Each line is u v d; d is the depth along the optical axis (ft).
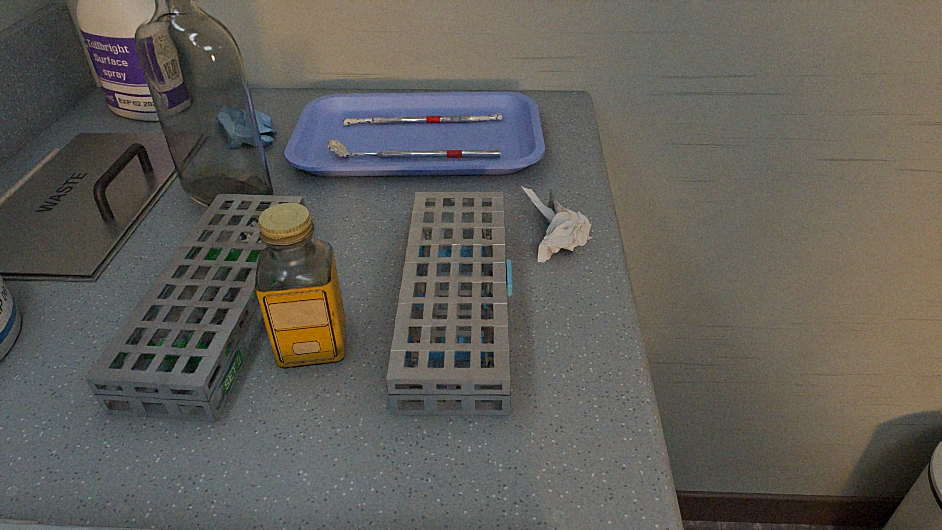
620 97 2.572
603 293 1.613
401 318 1.398
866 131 2.605
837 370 3.427
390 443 1.274
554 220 1.747
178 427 1.309
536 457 1.245
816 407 3.610
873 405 3.577
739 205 2.845
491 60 2.508
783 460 3.910
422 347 1.329
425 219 1.873
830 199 2.803
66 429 1.308
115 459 1.251
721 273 3.076
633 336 1.497
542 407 1.339
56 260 1.717
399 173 2.032
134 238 1.818
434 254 1.571
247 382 1.400
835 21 2.353
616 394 1.363
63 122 2.394
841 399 3.561
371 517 1.152
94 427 1.311
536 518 1.147
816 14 2.342
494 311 1.411
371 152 2.122
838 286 3.088
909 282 3.052
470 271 1.686
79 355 1.468
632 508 1.159
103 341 1.502
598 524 1.136
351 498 1.182
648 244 2.996
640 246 3.005
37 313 1.580
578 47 2.460
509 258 1.726
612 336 1.496
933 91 2.490
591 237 1.793
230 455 1.256
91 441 1.285
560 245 1.694
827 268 3.027
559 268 1.691
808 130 2.615
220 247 1.603
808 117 2.582
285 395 1.371
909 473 3.928
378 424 1.310
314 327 1.363
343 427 1.305
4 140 2.156
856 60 2.434
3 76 2.144
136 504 1.176
